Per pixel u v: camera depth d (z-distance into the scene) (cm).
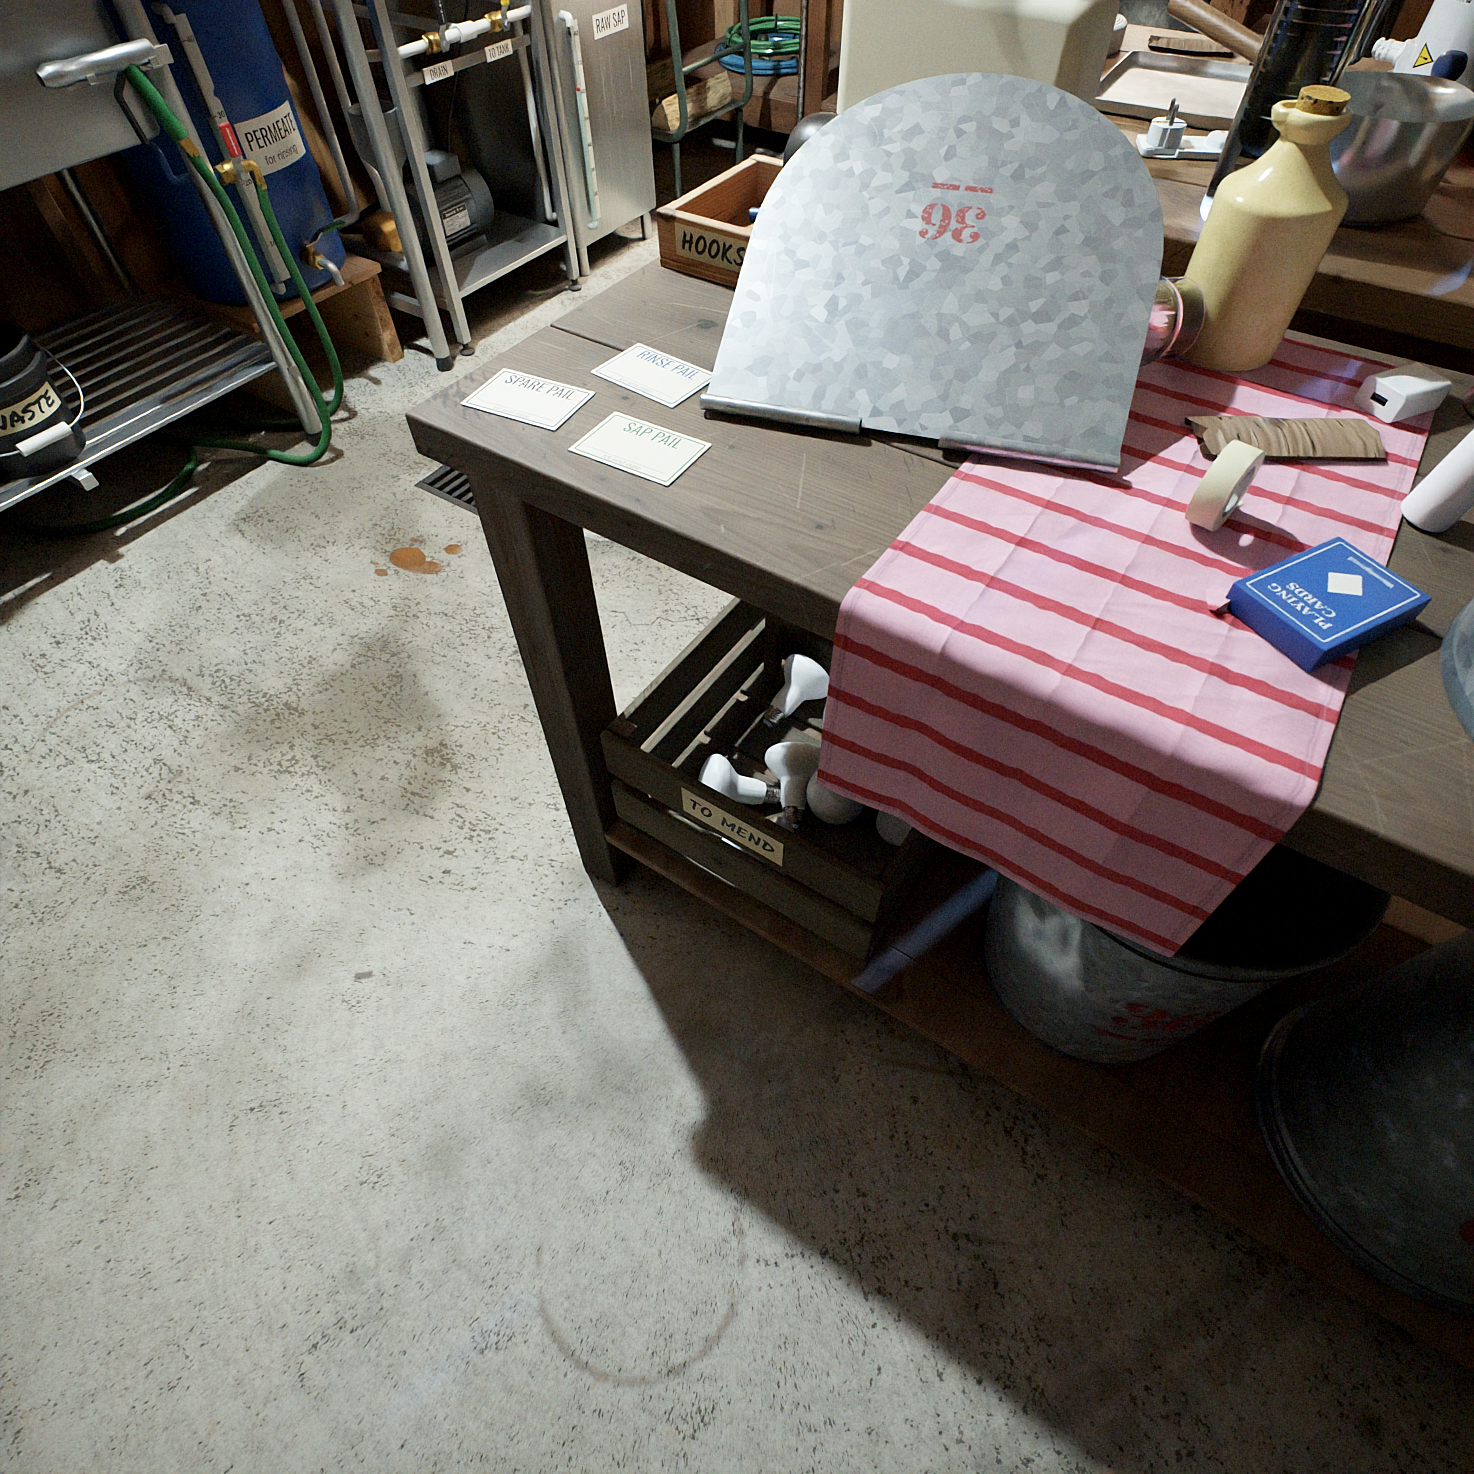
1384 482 61.1
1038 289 64.5
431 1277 93.7
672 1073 106.8
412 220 186.8
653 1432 85.4
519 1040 109.6
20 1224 97.3
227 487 183.0
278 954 117.2
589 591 84.6
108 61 128.8
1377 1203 76.2
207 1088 106.3
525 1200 98.3
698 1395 87.1
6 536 173.6
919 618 52.8
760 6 316.0
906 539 57.8
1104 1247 94.8
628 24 215.0
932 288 66.0
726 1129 102.7
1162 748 47.3
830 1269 93.8
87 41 131.4
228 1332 90.9
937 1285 92.7
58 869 125.8
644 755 94.2
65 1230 96.9
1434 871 43.0
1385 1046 74.1
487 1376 88.3
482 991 113.6
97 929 119.8
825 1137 102.1
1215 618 52.7
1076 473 62.2
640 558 167.2
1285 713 48.1
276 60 167.5
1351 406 67.1
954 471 62.8
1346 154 76.9
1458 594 54.2
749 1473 83.4
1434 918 102.3
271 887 123.6
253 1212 97.8
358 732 141.1
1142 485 61.2
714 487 62.0
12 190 182.1
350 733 141.0
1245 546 57.0
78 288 195.7
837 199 68.6
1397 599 50.9
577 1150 101.5
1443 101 80.6
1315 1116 81.2
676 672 103.0
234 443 187.4
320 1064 108.0
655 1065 107.5
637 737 97.3
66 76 125.5
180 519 176.4
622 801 104.9
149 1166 100.9
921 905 104.1
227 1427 86.0
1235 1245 94.7
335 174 237.0
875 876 84.5
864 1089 105.4
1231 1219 83.8
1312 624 49.6
